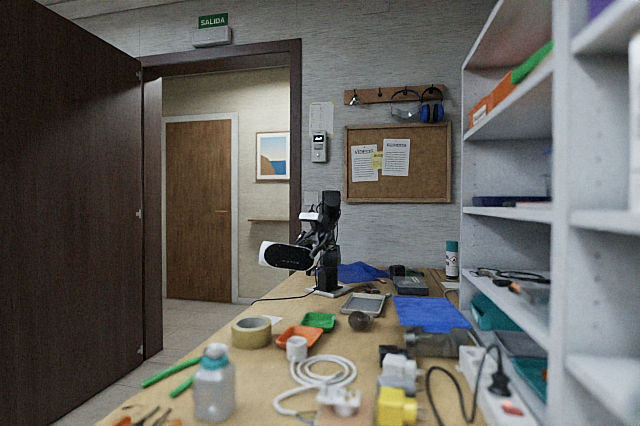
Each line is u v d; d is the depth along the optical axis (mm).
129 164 2045
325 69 1920
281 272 3396
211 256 3532
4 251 1354
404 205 1838
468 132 945
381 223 1866
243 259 3485
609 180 413
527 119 744
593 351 420
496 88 778
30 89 1450
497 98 779
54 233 1571
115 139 1934
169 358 2256
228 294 3503
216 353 537
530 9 683
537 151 963
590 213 379
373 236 1877
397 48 1830
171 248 3643
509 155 979
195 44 2052
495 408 492
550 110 669
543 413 506
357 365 709
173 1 2114
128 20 2205
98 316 1822
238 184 3483
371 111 1868
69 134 1643
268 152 3383
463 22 1754
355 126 1867
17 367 1401
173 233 3634
